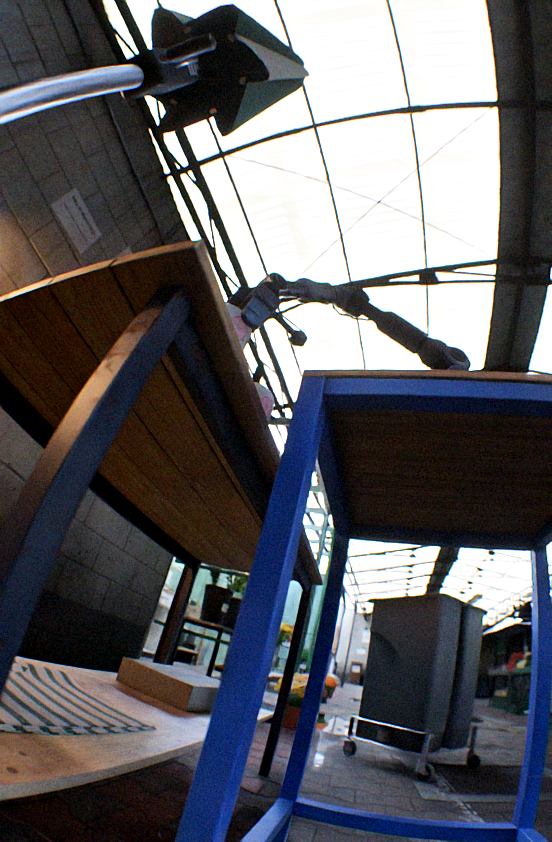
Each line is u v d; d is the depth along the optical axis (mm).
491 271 2488
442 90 1453
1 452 1244
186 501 938
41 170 1159
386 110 1568
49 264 1348
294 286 702
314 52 1363
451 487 648
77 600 1666
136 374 317
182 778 769
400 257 2495
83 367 546
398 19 1132
